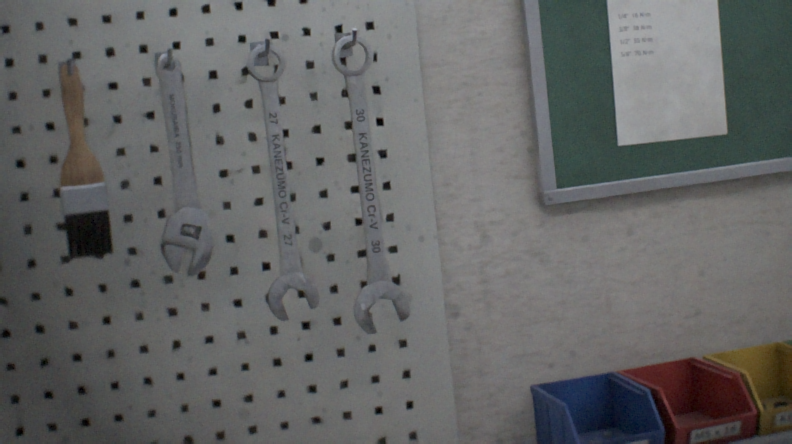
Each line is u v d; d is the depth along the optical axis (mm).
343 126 2023
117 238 1945
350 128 2058
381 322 2037
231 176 1984
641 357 2169
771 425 2023
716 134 2180
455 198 2097
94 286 1937
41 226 1920
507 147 2116
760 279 2218
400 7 2043
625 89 2143
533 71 2105
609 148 2138
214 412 1978
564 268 2138
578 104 2126
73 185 1876
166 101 1916
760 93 2199
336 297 2021
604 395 2121
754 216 2215
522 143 2122
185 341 1968
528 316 2125
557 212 2135
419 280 2050
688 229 2188
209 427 1976
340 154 2022
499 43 2113
